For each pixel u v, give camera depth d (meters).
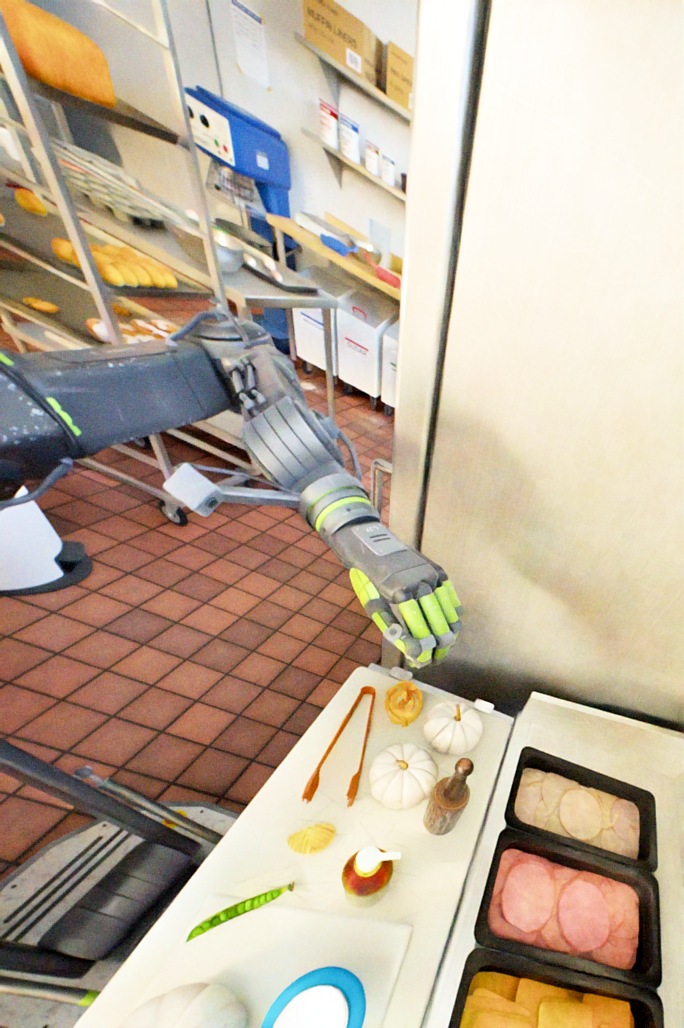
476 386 0.430
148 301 2.967
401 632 0.319
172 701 1.352
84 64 1.028
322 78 2.595
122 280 1.260
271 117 2.749
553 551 0.566
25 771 0.635
